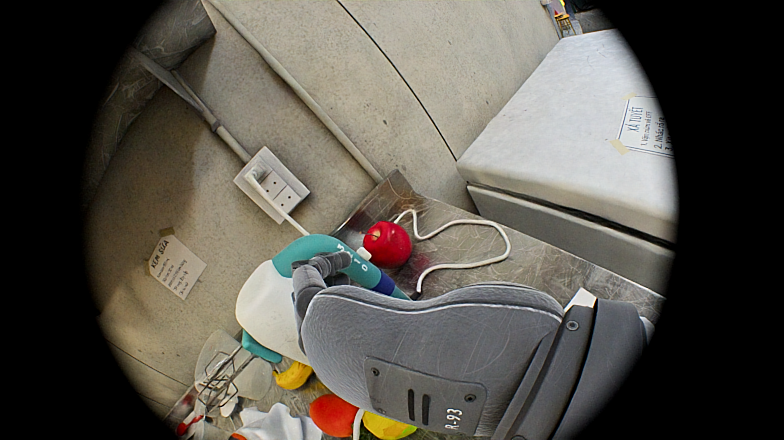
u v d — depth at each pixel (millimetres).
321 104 386
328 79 376
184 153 299
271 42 307
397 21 384
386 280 244
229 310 411
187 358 379
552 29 618
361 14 351
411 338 56
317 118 392
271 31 298
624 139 184
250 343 164
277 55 321
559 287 169
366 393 63
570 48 451
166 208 305
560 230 305
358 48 376
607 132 215
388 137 461
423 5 390
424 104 472
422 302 68
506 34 514
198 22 190
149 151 262
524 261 219
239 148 335
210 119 294
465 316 51
